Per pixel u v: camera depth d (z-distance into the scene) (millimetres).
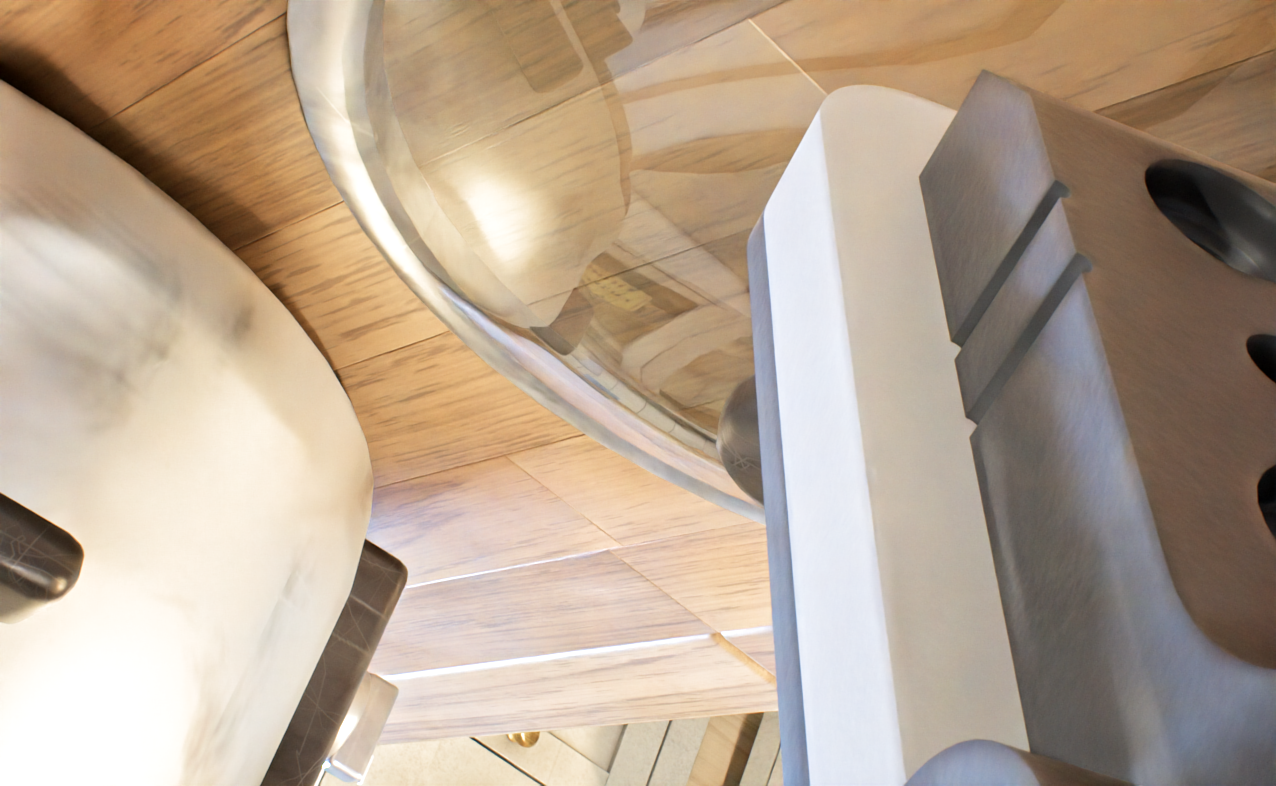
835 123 79
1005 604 60
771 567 67
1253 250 72
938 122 82
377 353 490
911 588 59
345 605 515
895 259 73
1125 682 52
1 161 405
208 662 431
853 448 64
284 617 459
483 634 615
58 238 407
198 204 461
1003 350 65
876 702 56
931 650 57
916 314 70
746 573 520
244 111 423
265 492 443
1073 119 70
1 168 405
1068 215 64
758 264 80
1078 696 54
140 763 414
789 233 77
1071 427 59
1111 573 54
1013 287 66
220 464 429
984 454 64
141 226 421
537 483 518
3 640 386
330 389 466
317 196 441
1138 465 55
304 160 430
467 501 542
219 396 429
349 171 409
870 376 66
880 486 62
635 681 604
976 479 64
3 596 363
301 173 435
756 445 344
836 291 70
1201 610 51
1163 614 51
